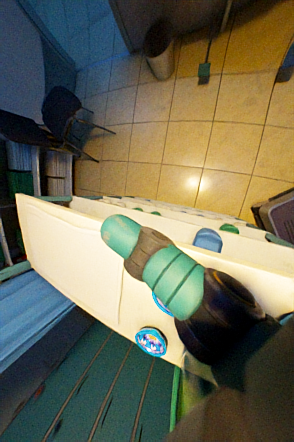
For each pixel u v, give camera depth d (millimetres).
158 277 59
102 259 238
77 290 310
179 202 1114
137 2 676
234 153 866
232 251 346
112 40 978
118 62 1011
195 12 672
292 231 613
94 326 1252
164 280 57
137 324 251
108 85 1107
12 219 1200
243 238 327
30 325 274
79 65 1176
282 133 713
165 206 790
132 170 1223
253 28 640
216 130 874
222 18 678
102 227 81
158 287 58
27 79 883
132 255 73
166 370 966
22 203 348
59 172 1353
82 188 1553
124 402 741
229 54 707
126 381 853
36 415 658
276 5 602
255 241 316
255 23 634
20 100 885
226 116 823
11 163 953
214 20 645
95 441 616
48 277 386
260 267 146
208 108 854
